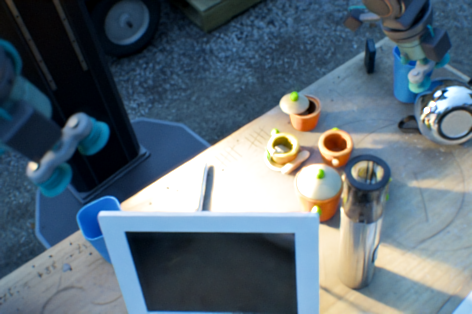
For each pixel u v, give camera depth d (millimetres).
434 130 880
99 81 1390
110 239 692
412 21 744
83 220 818
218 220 652
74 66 1313
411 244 825
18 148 389
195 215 652
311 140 972
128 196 1581
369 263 736
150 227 671
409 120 963
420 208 862
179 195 930
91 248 885
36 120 388
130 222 670
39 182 463
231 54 2311
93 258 873
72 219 1553
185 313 768
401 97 990
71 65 1305
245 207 899
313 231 646
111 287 838
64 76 1308
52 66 1270
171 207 917
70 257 879
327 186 809
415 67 850
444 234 830
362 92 1030
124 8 2231
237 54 2306
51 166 462
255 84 2178
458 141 890
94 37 1322
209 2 2338
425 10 754
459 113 863
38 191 1632
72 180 1540
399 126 952
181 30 2453
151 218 662
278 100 2108
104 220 672
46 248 1505
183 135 1703
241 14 2474
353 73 1064
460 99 855
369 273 761
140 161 1650
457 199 865
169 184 947
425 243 824
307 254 671
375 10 731
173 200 925
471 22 2249
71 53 1287
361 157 629
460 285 779
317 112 951
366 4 734
